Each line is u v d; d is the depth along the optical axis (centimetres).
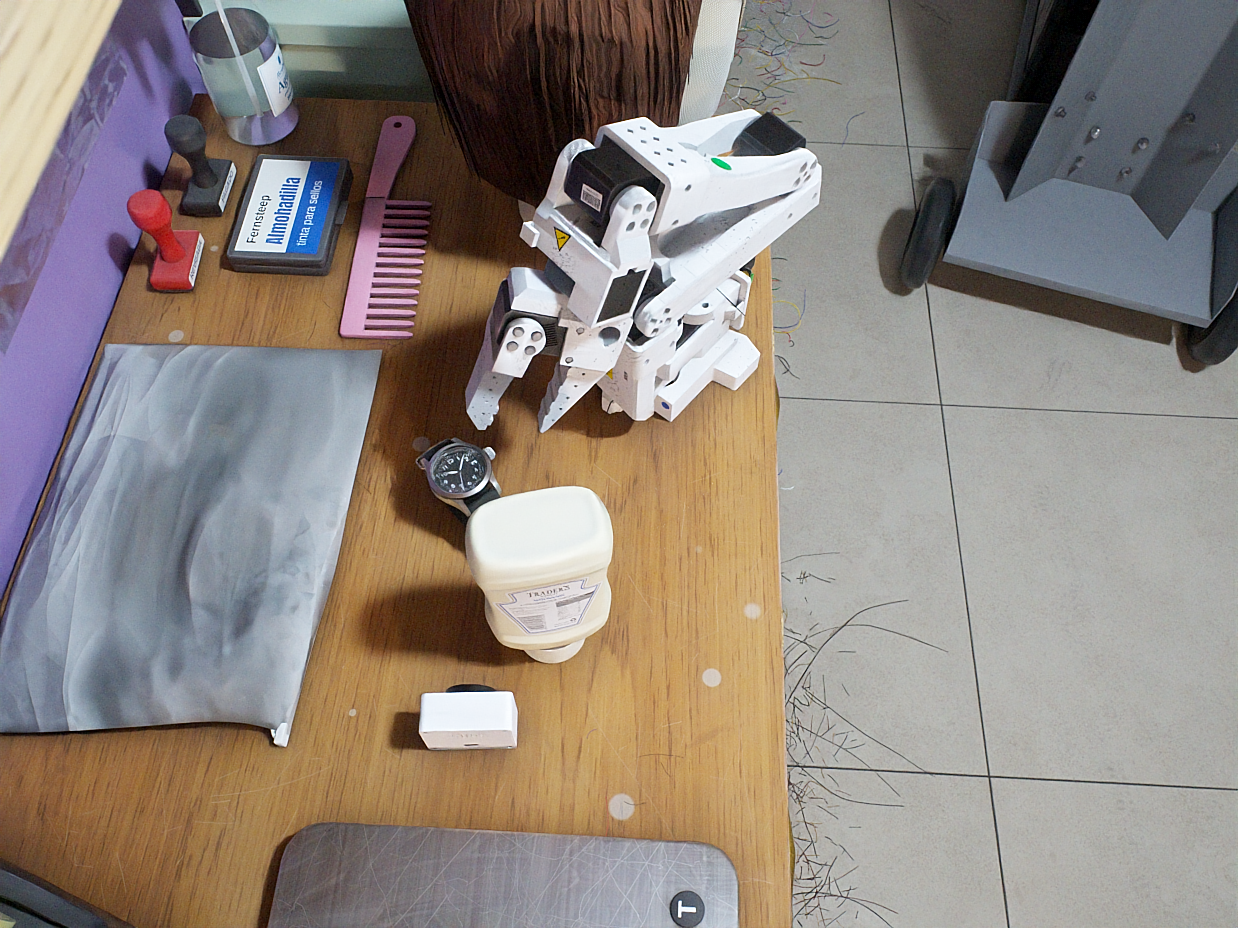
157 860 54.4
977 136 169.6
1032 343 171.7
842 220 185.3
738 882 52.3
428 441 67.6
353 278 73.9
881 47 209.4
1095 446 161.6
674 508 65.3
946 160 193.2
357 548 63.7
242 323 72.4
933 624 146.3
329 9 83.7
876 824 132.4
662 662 60.1
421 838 53.1
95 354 72.9
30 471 65.8
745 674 59.8
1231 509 156.1
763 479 66.4
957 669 142.9
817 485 157.6
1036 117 165.7
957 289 177.4
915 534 153.5
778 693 59.2
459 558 63.4
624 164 48.3
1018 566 151.0
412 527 64.4
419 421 68.4
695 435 68.0
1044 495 157.0
